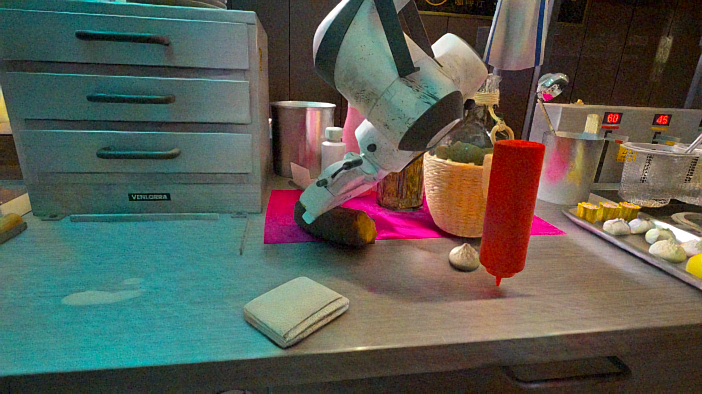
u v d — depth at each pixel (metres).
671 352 0.518
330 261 0.534
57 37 0.552
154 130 0.621
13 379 0.318
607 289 0.494
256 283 0.470
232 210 0.688
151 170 0.637
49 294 0.427
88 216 0.622
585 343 0.413
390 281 0.489
